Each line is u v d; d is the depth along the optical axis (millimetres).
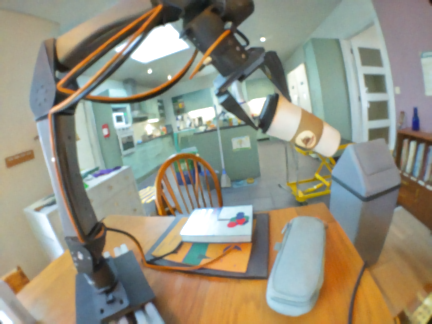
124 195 1501
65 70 211
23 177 850
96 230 252
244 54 239
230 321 225
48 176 1137
